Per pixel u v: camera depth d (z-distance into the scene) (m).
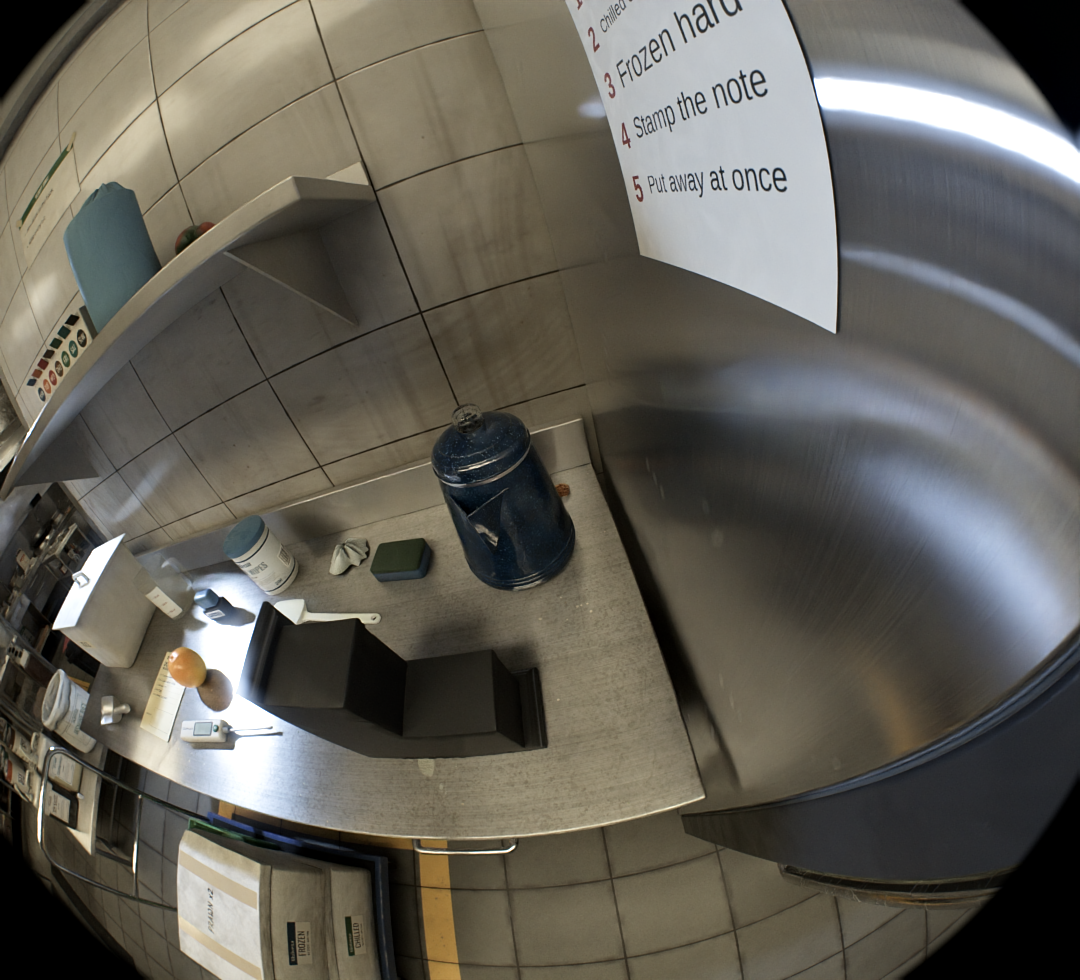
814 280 0.077
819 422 0.096
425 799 0.342
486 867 0.748
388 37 0.291
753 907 0.433
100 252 0.237
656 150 0.125
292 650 0.304
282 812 0.326
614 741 0.358
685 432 0.226
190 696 0.497
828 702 0.104
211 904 0.247
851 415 0.081
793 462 0.117
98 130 0.196
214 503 0.727
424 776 0.366
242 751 0.405
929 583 0.057
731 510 0.184
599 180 0.210
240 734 0.431
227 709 0.471
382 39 0.292
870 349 0.066
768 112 0.059
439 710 0.328
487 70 0.348
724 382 0.155
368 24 0.269
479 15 0.265
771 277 0.095
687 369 0.193
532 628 0.503
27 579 1.764
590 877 0.672
